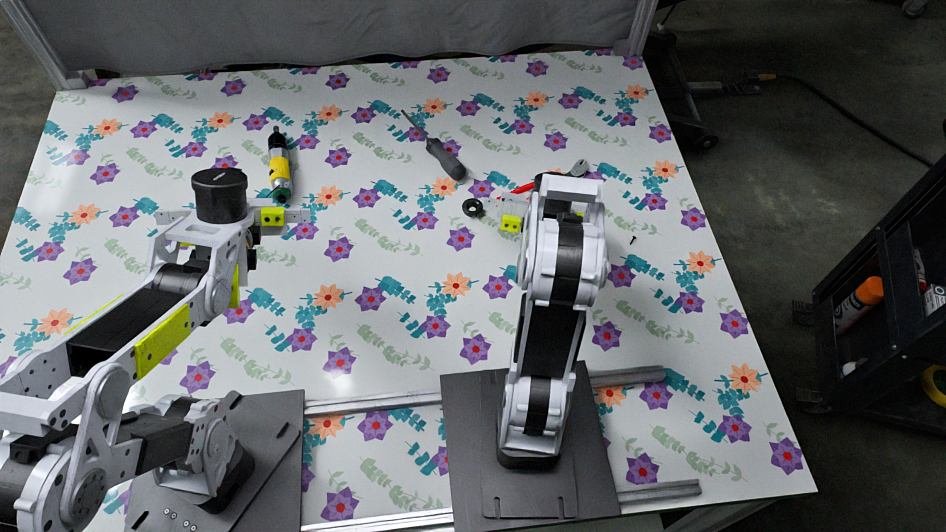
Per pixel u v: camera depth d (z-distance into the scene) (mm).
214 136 1261
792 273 2198
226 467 807
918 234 1598
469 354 1014
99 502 548
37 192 1175
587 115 1314
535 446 823
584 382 964
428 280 1088
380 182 1205
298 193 1187
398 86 1351
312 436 937
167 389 972
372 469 912
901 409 1781
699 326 1050
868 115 2629
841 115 2626
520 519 855
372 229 1145
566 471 881
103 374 529
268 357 1004
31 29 1200
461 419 928
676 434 949
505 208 1039
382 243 1128
